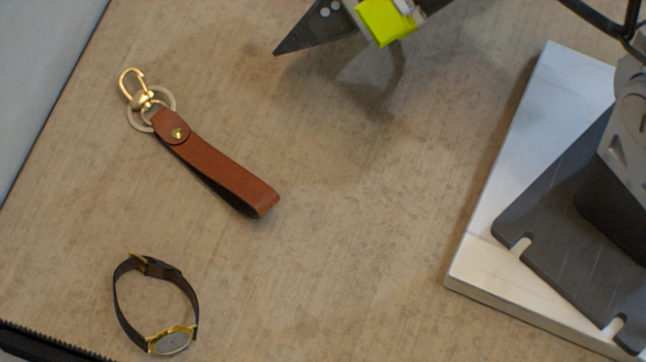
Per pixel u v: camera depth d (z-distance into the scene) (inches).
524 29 35.70
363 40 35.37
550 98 33.90
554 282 31.21
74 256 32.31
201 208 32.98
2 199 33.22
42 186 33.15
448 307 31.95
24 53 31.19
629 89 27.48
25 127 33.08
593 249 31.58
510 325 31.77
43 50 32.42
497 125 34.29
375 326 31.68
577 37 35.64
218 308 31.79
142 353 31.23
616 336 30.61
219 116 34.18
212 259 32.36
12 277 32.02
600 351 31.31
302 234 32.72
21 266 32.15
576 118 33.65
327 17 30.93
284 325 31.63
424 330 31.66
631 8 25.57
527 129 33.45
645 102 27.09
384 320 31.75
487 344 31.54
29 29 30.96
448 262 32.48
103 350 31.24
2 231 32.57
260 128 34.05
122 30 35.34
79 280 32.03
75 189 33.13
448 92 34.70
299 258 32.43
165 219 32.82
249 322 31.65
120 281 32.04
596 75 34.27
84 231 32.62
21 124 32.72
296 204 33.09
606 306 30.91
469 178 33.55
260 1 35.87
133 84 34.57
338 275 32.25
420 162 33.72
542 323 31.43
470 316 31.85
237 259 32.38
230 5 35.78
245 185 32.22
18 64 31.06
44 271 32.11
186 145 33.43
